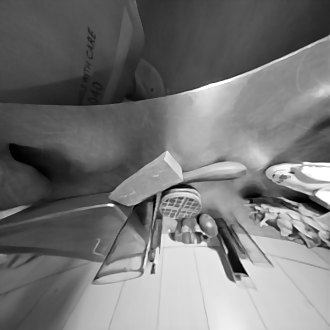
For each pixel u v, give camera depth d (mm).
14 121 164
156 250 314
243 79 129
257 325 354
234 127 164
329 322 371
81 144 182
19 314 477
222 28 740
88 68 212
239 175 168
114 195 190
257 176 240
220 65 818
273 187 265
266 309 369
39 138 178
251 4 718
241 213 364
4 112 158
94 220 243
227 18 727
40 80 184
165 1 693
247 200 309
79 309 429
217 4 704
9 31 150
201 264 431
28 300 496
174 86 873
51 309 455
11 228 220
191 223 373
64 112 152
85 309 424
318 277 424
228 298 378
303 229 215
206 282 399
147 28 731
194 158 204
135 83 502
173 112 147
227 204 328
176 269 429
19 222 213
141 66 638
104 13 191
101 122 158
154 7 701
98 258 451
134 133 168
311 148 194
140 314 382
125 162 209
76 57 192
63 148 188
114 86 280
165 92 791
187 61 797
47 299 478
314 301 389
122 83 296
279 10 743
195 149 189
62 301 458
